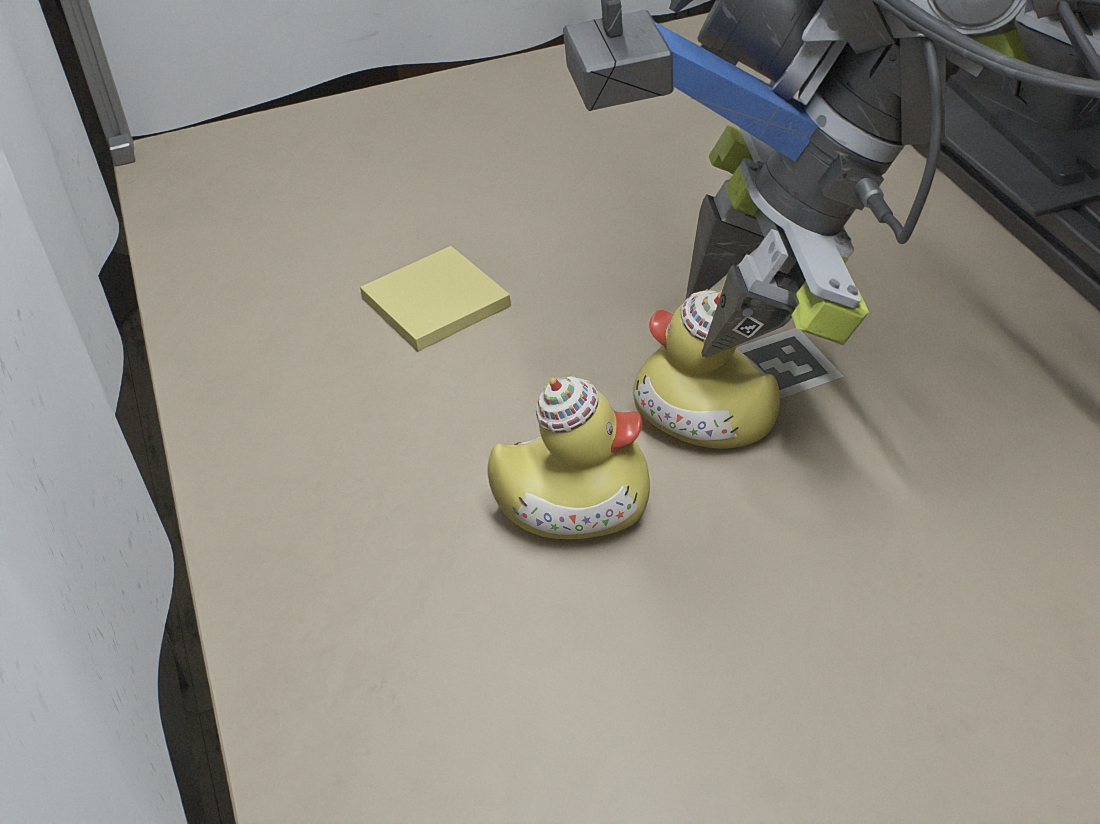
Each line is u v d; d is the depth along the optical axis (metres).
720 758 0.590
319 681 0.635
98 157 2.842
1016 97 0.912
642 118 1.034
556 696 0.621
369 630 0.658
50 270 0.570
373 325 0.849
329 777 0.594
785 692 0.615
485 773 0.591
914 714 0.602
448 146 1.018
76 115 0.882
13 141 0.669
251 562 0.697
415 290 0.859
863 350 0.802
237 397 0.802
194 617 1.836
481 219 0.937
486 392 0.792
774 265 0.638
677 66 0.572
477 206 0.950
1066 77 0.505
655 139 1.008
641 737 0.601
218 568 0.695
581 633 0.649
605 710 0.614
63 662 0.394
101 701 0.462
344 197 0.970
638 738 0.601
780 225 0.647
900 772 0.579
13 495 0.431
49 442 0.532
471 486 0.732
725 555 0.682
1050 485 0.707
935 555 0.674
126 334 2.347
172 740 1.430
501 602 0.667
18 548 0.406
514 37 1.126
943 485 0.712
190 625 1.825
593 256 0.894
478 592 0.673
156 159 1.030
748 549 0.685
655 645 0.641
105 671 0.499
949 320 0.820
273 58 1.072
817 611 0.651
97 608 0.539
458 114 1.056
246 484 0.743
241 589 0.683
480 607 0.665
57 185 0.741
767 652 0.634
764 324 0.669
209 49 1.040
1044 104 0.879
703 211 0.713
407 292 0.858
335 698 0.627
